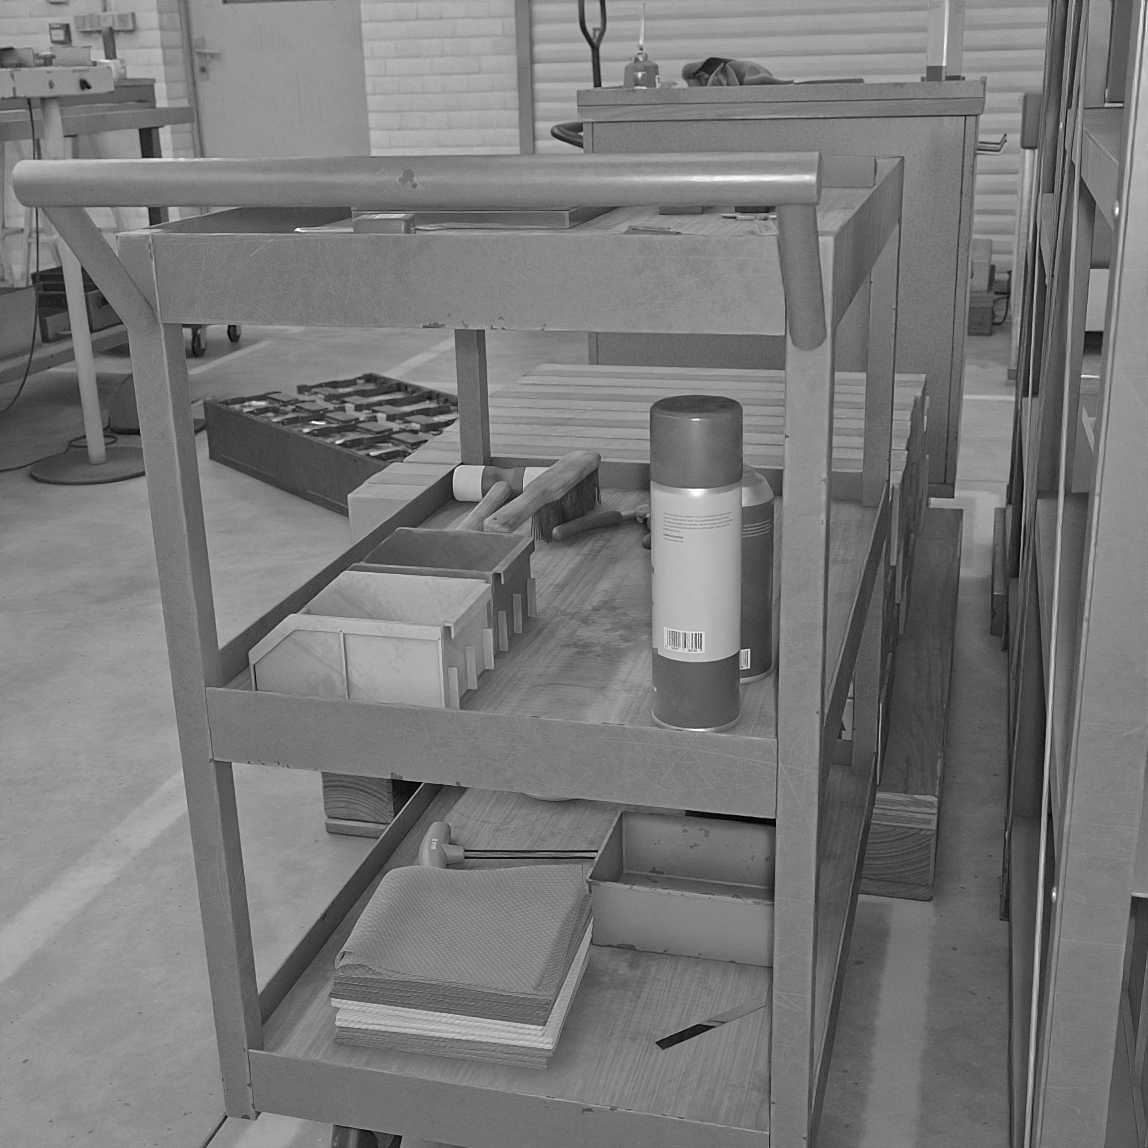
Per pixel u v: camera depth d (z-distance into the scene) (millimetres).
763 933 1337
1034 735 1727
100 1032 1613
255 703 1096
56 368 5203
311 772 2189
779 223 809
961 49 2713
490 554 1298
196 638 1091
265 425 3638
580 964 1316
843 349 2902
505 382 4767
